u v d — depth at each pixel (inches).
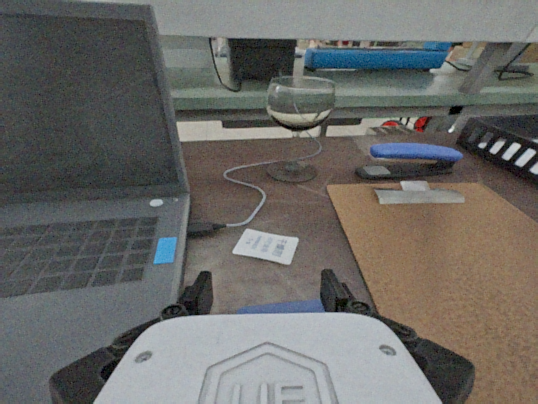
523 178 15.77
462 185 14.70
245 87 22.68
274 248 10.14
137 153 10.85
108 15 8.80
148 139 10.68
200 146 18.05
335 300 5.72
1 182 10.50
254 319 4.27
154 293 7.87
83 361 4.31
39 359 6.36
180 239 9.78
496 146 19.14
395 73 30.69
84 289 7.91
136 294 7.82
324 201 13.20
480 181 15.33
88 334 6.84
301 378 3.18
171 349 3.64
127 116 10.18
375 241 10.82
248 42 22.49
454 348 7.42
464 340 7.61
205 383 3.11
